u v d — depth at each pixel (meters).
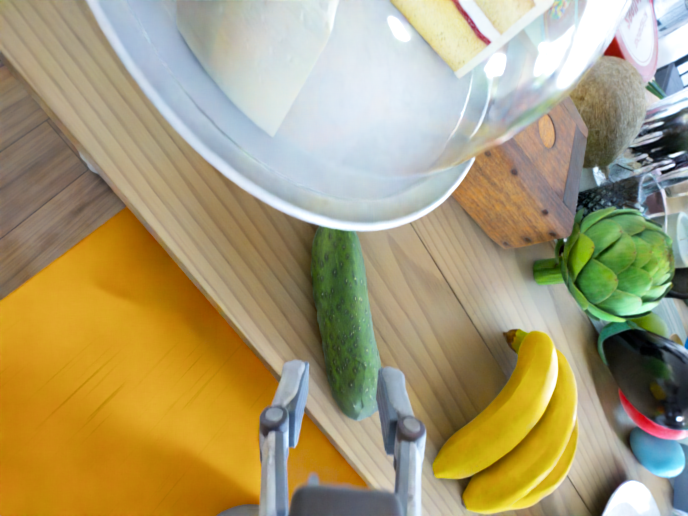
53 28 0.212
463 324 0.374
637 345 0.435
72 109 0.213
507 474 0.298
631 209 0.358
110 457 0.342
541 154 0.328
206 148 0.142
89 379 0.338
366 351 0.251
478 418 0.314
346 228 0.174
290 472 0.432
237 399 0.407
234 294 0.254
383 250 0.327
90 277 0.345
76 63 0.216
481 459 0.299
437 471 0.320
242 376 0.412
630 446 0.543
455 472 0.307
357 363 0.249
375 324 0.315
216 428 0.393
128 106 0.229
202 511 0.379
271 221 0.273
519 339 0.380
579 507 0.458
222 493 0.391
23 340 0.316
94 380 0.340
